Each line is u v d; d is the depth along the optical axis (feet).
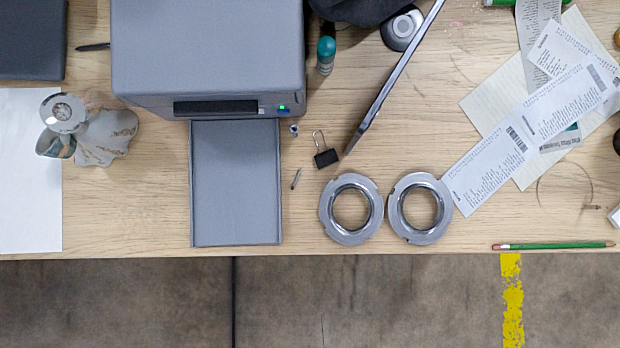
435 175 2.314
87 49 2.322
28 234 2.312
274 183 2.277
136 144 2.326
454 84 2.327
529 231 2.304
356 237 2.264
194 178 2.280
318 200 2.313
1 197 2.319
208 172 2.281
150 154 2.324
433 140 2.319
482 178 2.308
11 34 2.292
